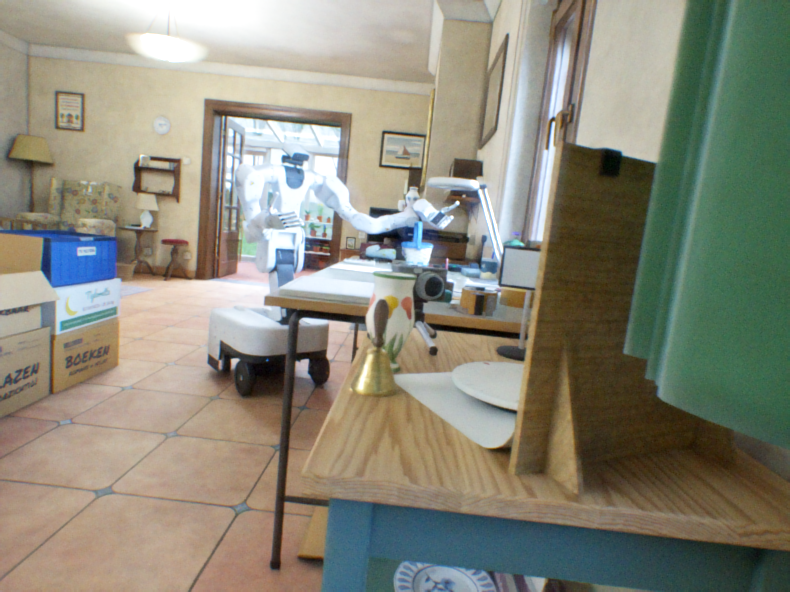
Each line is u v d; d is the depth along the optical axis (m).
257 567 1.326
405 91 6.038
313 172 2.663
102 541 1.363
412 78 5.821
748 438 0.613
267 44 5.178
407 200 4.158
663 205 0.354
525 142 2.474
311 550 1.375
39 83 6.186
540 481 0.463
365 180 6.209
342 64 5.576
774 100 0.222
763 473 0.533
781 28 0.222
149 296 4.951
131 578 1.241
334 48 5.086
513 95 2.563
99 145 6.265
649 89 0.992
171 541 1.392
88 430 1.997
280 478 1.291
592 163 0.445
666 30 0.946
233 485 1.708
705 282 0.244
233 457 1.902
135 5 4.510
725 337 0.233
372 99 6.074
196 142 6.218
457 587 1.016
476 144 3.954
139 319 3.950
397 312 0.731
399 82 5.958
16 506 1.474
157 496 1.598
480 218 3.331
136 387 2.509
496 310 1.318
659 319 0.300
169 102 6.163
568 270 0.454
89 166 6.305
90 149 6.276
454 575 1.051
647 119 0.986
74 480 1.639
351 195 6.241
